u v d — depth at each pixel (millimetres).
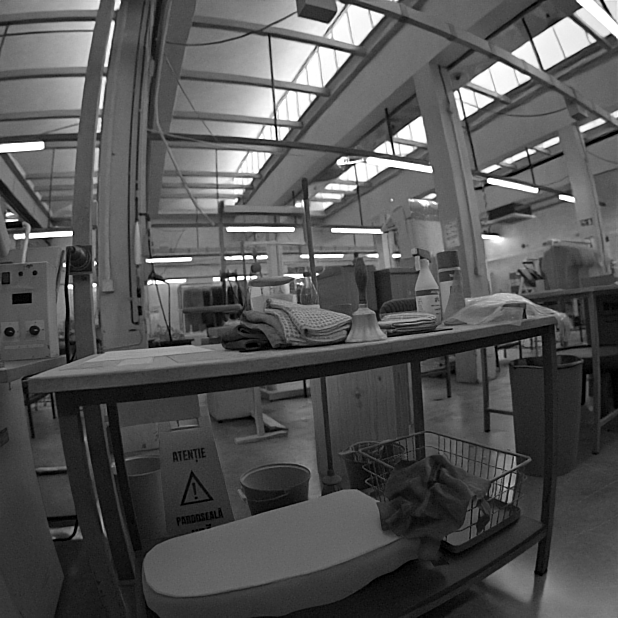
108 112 2692
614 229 7993
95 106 1156
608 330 2519
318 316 747
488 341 817
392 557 809
